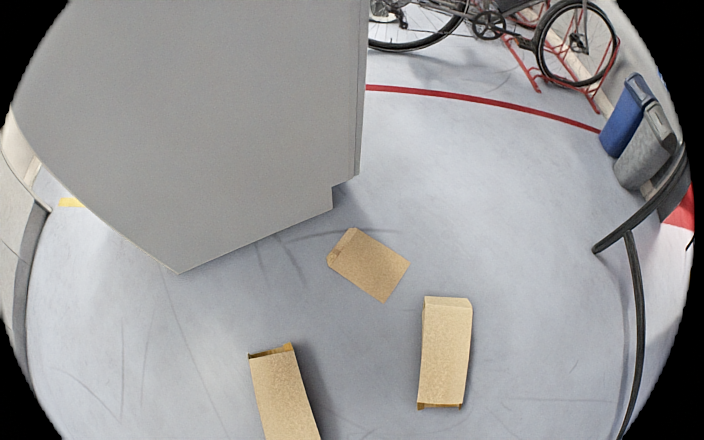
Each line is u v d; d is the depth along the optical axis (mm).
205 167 526
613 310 701
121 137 369
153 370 662
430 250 835
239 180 605
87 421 522
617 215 885
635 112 740
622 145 954
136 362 667
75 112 277
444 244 843
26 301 698
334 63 459
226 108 440
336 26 395
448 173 965
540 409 590
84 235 865
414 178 955
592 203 911
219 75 382
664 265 747
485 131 1068
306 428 551
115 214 488
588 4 664
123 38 245
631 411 323
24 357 522
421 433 599
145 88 330
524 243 839
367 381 671
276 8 328
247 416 622
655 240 816
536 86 1255
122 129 359
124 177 434
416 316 747
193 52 328
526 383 636
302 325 740
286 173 661
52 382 552
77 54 209
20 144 823
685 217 875
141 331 714
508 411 604
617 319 682
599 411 529
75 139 310
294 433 543
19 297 641
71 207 931
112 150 376
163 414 601
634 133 842
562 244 832
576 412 556
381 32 1452
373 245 839
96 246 844
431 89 1187
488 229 864
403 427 610
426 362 623
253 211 725
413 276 800
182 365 677
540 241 840
